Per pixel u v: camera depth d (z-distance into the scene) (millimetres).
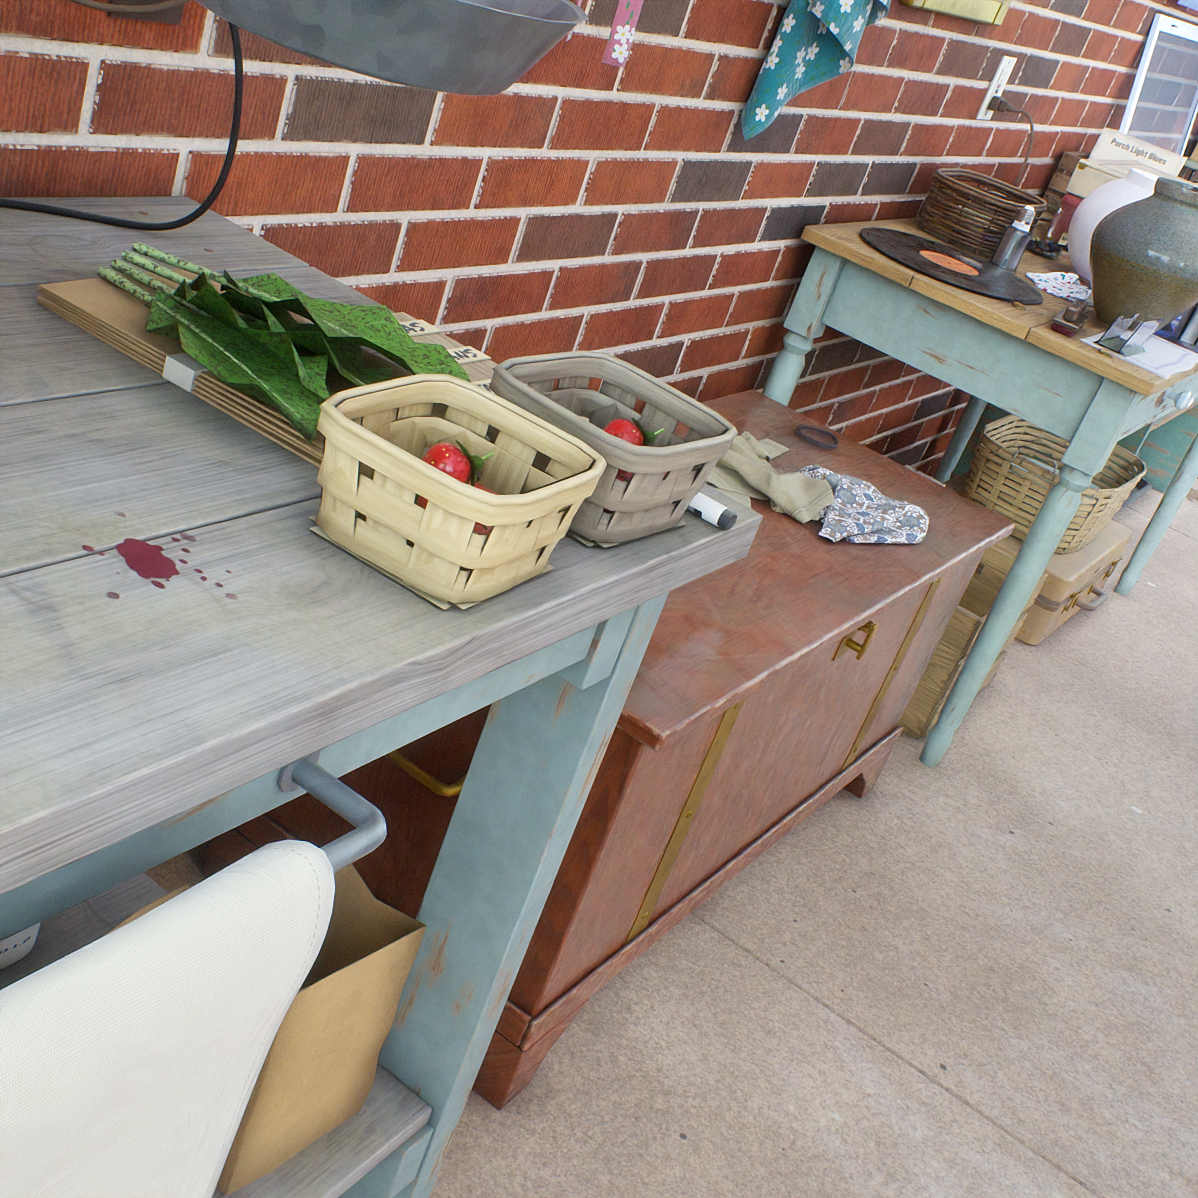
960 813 2452
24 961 1266
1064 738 2817
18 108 1145
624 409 1047
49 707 641
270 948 677
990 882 2298
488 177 1671
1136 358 2281
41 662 667
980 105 2813
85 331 996
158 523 805
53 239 1125
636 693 1427
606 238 1946
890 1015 1944
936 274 2359
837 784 2182
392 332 1072
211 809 738
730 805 1777
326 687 719
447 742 1535
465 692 904
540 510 812
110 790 610
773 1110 1729
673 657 1514
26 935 1208
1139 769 2802
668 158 1977
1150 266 2321
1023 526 3171
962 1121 1815
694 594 1658
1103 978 2171
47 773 604
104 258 1124
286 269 1234
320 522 850
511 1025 1563
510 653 856
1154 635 3429
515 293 1836
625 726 1396
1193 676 3286
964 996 2029
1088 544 3316
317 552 832
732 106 2050
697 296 2257
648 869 1629
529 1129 1591
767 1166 1652
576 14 954
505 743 1139
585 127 1777
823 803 2169
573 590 890
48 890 663
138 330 989
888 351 2436
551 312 1934
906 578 1893
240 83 1160
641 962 1879
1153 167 3368
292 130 1389
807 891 2125
